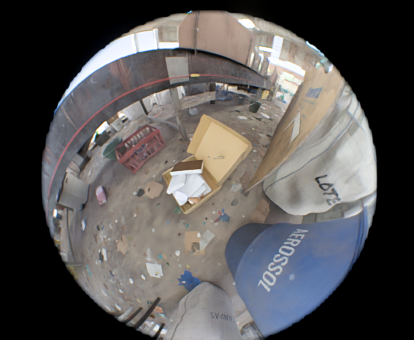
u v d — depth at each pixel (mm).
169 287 291
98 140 930
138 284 247
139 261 359
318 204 227
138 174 705
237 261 241
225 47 236
